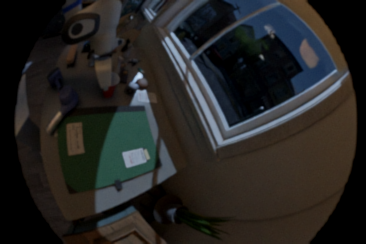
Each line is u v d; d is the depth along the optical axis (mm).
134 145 373
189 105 524
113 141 314
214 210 539
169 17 572
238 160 407
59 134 144
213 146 457
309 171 153
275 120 320
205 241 320
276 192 268
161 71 648
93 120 275
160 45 597
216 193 511
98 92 325
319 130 131
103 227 110
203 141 504
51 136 112
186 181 671
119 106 381
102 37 126
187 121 569
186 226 531
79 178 159
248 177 376
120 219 178
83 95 263
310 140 168
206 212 596
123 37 506
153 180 372
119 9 90
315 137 148
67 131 176
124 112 391
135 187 306
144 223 217
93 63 306
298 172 200
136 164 345
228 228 374
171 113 644
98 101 317
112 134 321
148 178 361
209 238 339
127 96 437
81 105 250
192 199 671
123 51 483
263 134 309
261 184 329
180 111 591
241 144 375
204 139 498
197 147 553
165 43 579
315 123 147
